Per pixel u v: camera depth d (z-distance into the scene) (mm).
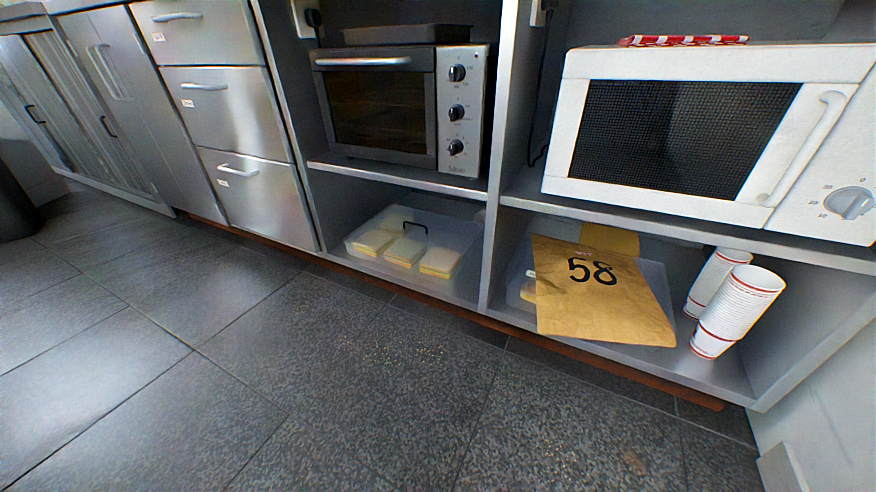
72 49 1103
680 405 706
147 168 1347
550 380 767
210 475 617
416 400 734
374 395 748
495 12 938
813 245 457
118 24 905
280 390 766
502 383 764
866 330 479
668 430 662
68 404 752
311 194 920
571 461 619
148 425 704
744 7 706
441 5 998
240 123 870
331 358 840
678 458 618
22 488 608
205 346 887
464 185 686
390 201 1314
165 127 1086
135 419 716
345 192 1050
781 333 569
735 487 576
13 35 1300
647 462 614
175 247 1341
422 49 576
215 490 596
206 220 1505
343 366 818
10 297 1093
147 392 773
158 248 1338
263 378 795
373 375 793
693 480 587
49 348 898
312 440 666
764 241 469
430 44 624
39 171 1773
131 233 1457
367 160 856
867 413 447
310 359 839
